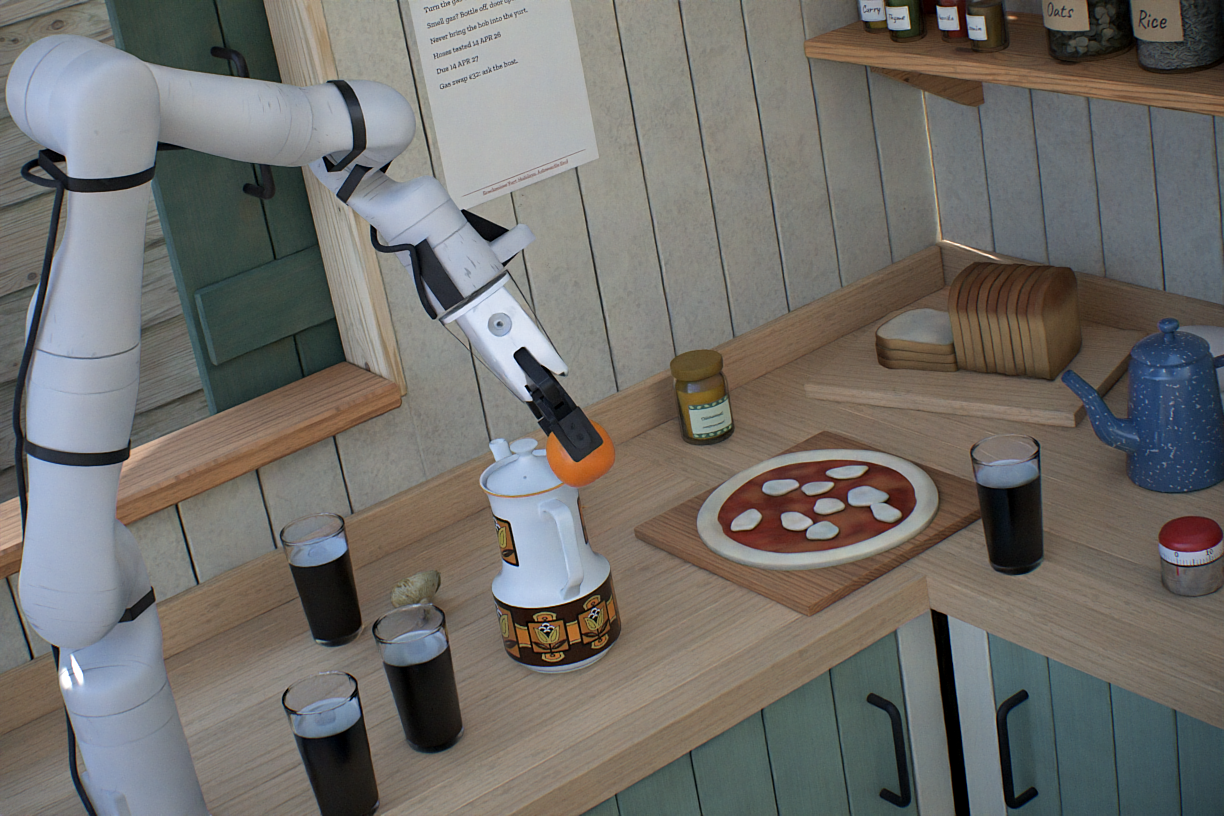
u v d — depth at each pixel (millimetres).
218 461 2150
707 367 2401
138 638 1728
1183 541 1892
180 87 1642
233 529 2207
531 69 2330
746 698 1928
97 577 1641
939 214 2778
